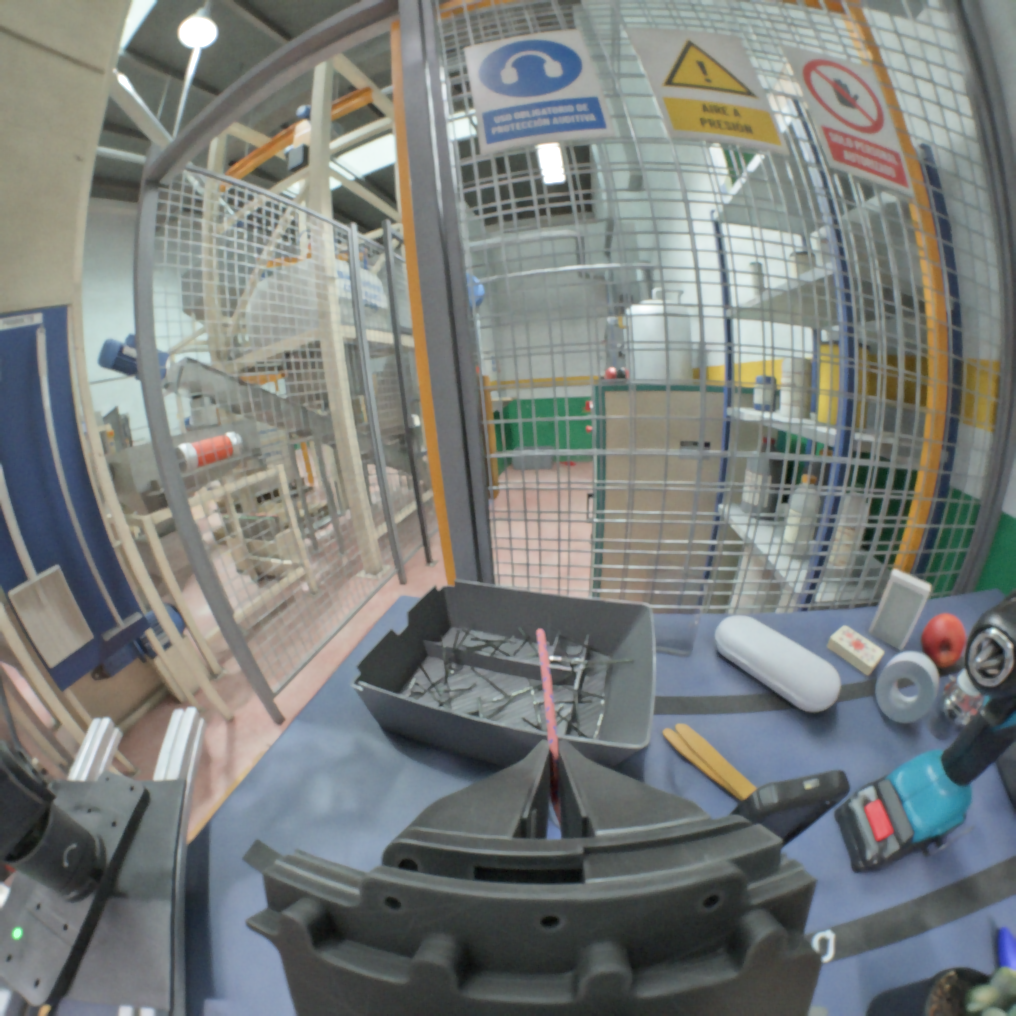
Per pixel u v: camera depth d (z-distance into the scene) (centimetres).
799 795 8.1
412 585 219.2
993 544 19.0
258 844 16.6
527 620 38.2
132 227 431.3
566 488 48.0
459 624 42.8
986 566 20.5
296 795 21.7
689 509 126.6
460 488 50.8
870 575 53.8
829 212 26.5
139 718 103.1
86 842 7.3
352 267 151.6
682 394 112.3
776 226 65.4
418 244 38.9
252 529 228.7
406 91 28.1
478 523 53.1
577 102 24.1
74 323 59.3
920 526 29.1
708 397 109.3
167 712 112.0
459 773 24.4
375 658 30.6
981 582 21.4
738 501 118.5
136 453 110.0
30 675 43.1
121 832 10.5
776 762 18.4
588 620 34.9
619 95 23.3
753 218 65.7
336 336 182.7
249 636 172.7
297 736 27.8
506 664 34.0
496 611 39.7
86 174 36.9
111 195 310.8
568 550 51.4
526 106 26.1
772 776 17.4
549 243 399.5
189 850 14.0
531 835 5.1
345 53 218.7
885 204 25.6
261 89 32.6
